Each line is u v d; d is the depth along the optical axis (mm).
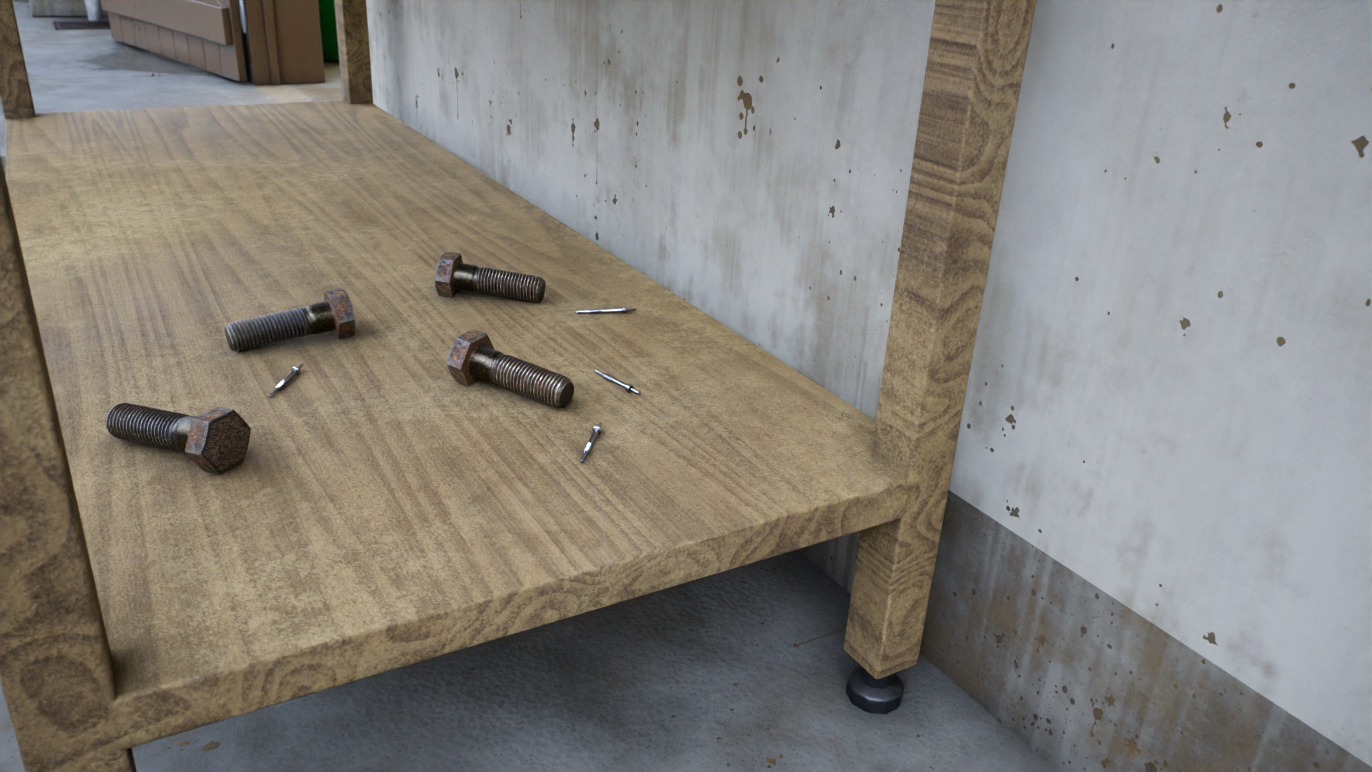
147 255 1017
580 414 749
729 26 920
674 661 816
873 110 778
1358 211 497
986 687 779
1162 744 649
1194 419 591
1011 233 683
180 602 532
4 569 421
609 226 1193
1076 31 615
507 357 767
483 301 947
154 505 613
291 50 3056
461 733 735
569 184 1268
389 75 1846
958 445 760
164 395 744
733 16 912
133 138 1467
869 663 756
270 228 1116
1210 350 575
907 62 739
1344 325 512
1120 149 603
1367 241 496
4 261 380
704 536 612
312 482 645
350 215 1175
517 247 1097
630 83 1093
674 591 900
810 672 812
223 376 777
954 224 614
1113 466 645
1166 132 576
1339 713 547
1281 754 580
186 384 762
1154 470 620
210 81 3067
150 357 802
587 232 1247
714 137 971
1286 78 515
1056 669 715
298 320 827
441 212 1204
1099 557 666
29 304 393
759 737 746
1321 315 520
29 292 409
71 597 439
